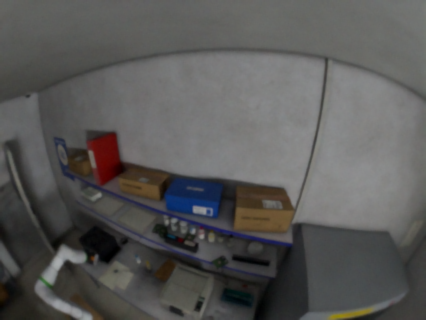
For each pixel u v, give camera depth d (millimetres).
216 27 491
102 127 1290
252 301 1177
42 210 1915
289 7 289
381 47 281
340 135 740
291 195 952
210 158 1046
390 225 747
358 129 690
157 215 1394
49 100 1527
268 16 363
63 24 270
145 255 1602
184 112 993
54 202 2160
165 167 1193
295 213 969
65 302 616
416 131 513
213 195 936
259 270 934
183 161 1122
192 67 877
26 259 1504
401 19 85
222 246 1125
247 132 913
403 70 322
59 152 1791
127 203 1506
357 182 777
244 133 920
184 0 305
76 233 2487
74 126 1453
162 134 1102
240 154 972
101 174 1131
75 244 2255
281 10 314
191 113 981
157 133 1113
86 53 638
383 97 573
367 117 650
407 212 660
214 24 464
